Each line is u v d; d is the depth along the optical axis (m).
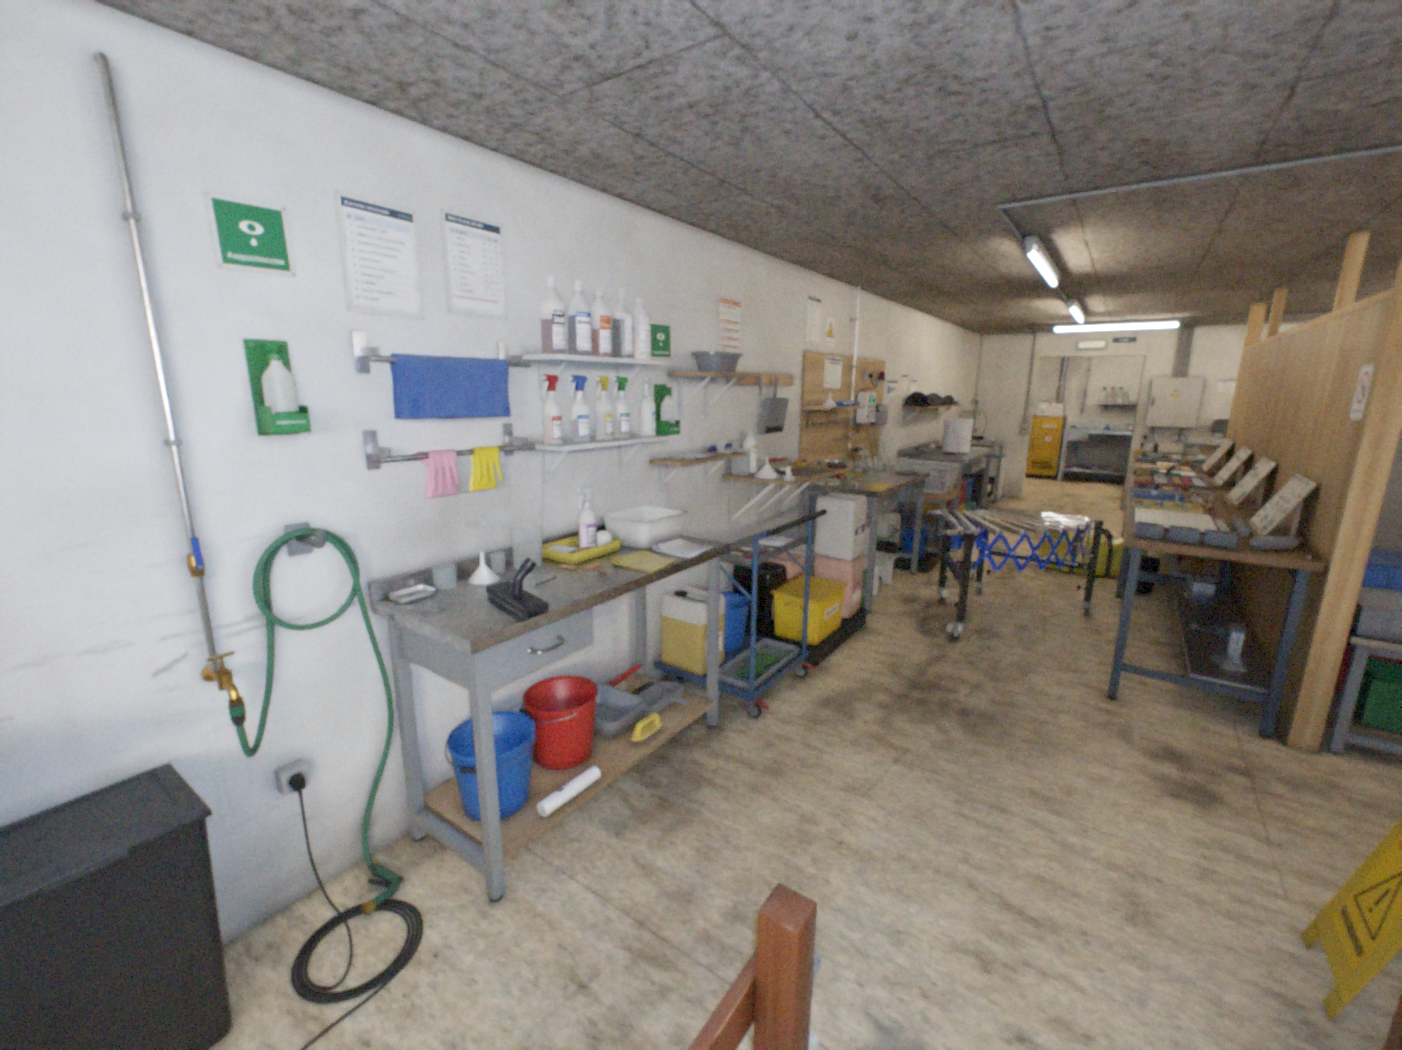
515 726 2.151
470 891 1.869
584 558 2.325
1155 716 2.914
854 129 1.844
